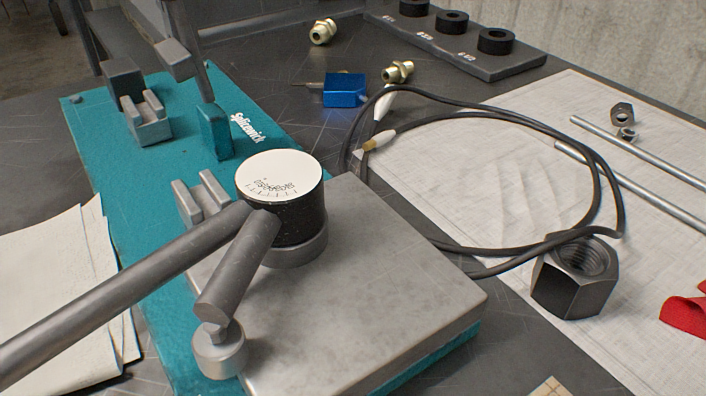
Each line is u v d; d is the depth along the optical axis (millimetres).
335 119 460
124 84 427
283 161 263
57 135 437
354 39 613
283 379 216
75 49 2763
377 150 418
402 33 610
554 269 268
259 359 224
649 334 274
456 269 267
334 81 482
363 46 596
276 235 251
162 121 392
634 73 527
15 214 353
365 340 232
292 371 219
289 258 262
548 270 272
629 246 329
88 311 193
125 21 1583
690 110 491
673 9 470
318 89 507
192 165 376
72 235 325
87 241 321
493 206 361
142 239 313
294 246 258
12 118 461
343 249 279
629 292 298
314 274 264
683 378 252
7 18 3187
